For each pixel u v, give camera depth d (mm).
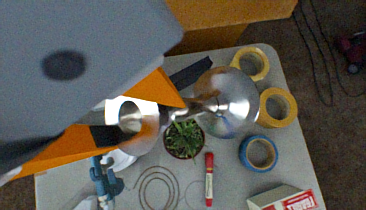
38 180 515
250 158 575
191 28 436
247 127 231
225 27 645
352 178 1354
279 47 1514
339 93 1475
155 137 117
